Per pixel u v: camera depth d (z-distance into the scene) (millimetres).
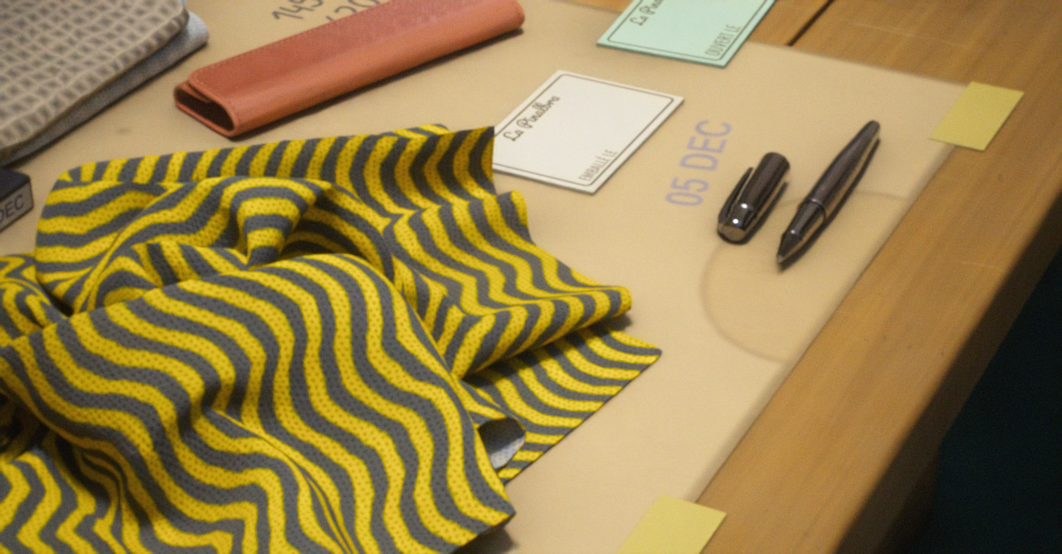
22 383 793
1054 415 2030
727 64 1078
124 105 1043
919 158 1003
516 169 990
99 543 761
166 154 920
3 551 748
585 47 1094
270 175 941
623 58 1084
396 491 783
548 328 861
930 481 1869
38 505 777
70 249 871
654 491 802
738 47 1090
